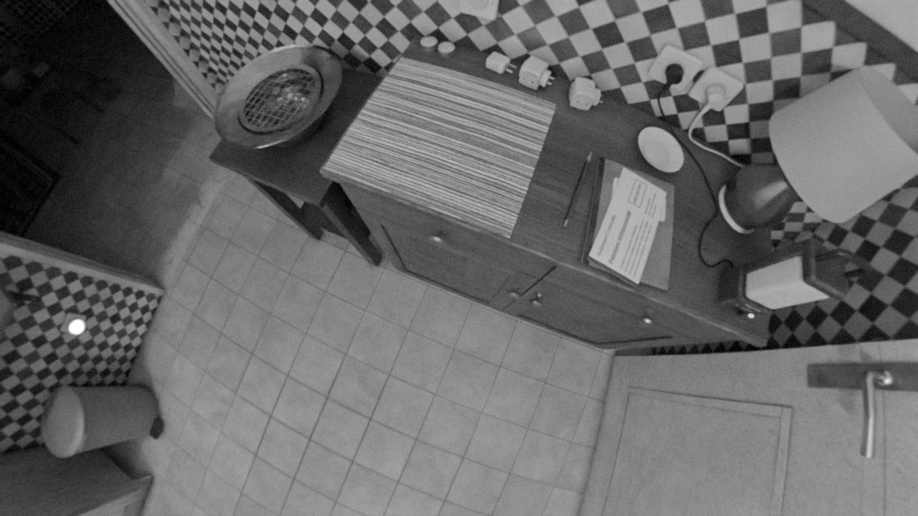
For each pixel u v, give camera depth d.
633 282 0.499
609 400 1.174
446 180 0.554
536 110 0.613
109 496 0.757
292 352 1.237
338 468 1.094
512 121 0.601
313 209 1.210
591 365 1.263
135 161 1.523
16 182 1.451
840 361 0.360
